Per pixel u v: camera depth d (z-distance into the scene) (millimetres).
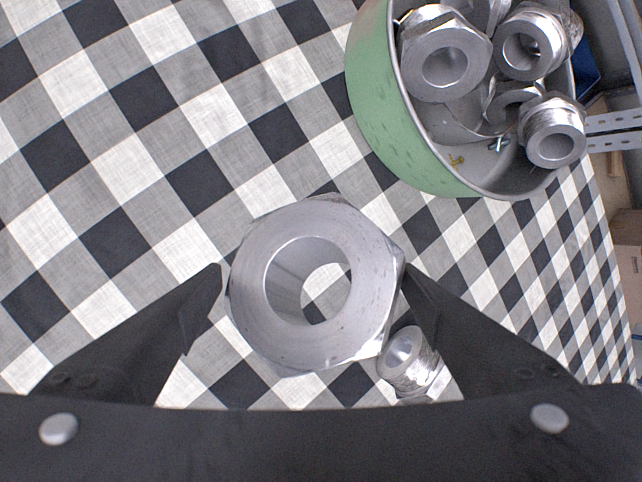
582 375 592
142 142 244
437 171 300
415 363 313
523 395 56
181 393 270
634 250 922
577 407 53
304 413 51
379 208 351
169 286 262
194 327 110
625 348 689
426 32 226
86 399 57
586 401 54
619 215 1077
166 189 256
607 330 628
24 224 205
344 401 347
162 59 244
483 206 423
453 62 272
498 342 88
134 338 80
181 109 255
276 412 51
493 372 77
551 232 500
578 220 538
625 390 58
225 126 274
